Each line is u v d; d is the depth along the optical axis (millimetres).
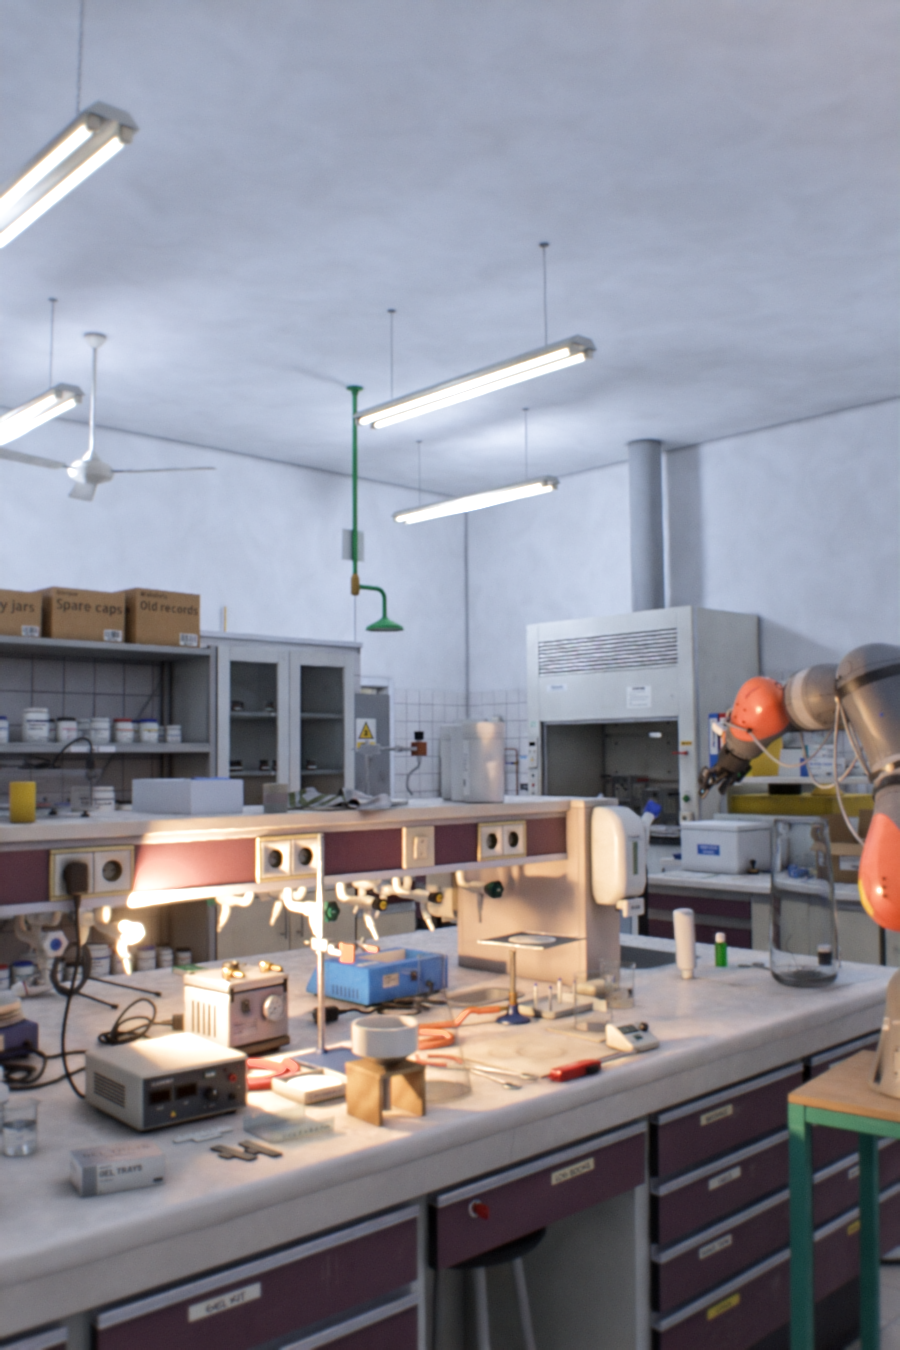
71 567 7872
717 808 7766
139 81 3922
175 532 8447
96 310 5975
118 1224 1384
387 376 7102
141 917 5421
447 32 3677
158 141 4321
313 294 5816
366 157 4468
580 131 4288
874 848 2062
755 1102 2383
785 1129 2486
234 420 7995
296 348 6592
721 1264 2272
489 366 5405
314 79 3933
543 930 2898
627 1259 2139
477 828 2647
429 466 9336
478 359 6810
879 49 3758
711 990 2744
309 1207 1580
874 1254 2247
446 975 2765
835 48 3757
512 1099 1887
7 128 4198
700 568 8643
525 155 4464
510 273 5583
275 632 9009
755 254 5372
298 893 2565
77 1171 1480
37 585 7697
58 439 7856
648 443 8562
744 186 4714
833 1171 2580
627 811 2827
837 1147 2606
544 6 3546
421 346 6583
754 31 3670
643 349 6655
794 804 5621
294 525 9192
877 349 6651
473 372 5477
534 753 8631
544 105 4111
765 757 5655
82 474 6185
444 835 2576
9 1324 1292
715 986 2790
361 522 9670
